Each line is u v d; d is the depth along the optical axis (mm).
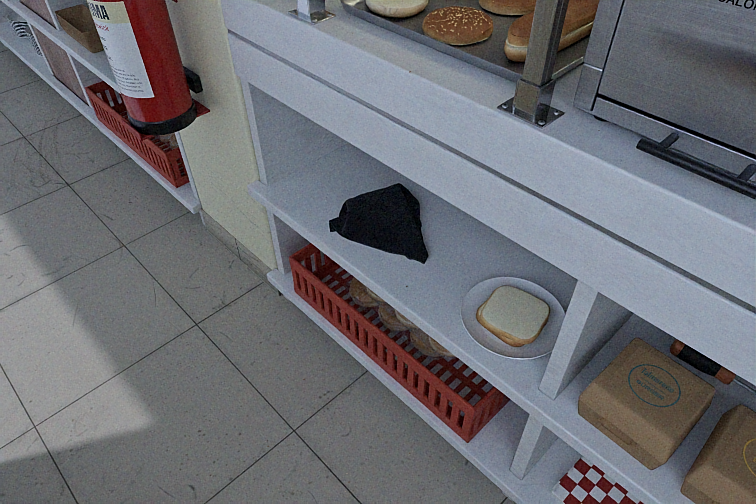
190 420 1365
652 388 817
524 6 883
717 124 560
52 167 2126
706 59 537
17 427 1360
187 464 1286
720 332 613
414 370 1195
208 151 1486
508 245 1167
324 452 1300
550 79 659
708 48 531
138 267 1740
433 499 1220
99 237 1841
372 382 1432
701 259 586
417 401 1258
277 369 1465
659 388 817
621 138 646
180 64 1219
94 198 1988
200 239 1826
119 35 1100
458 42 816
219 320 1584
